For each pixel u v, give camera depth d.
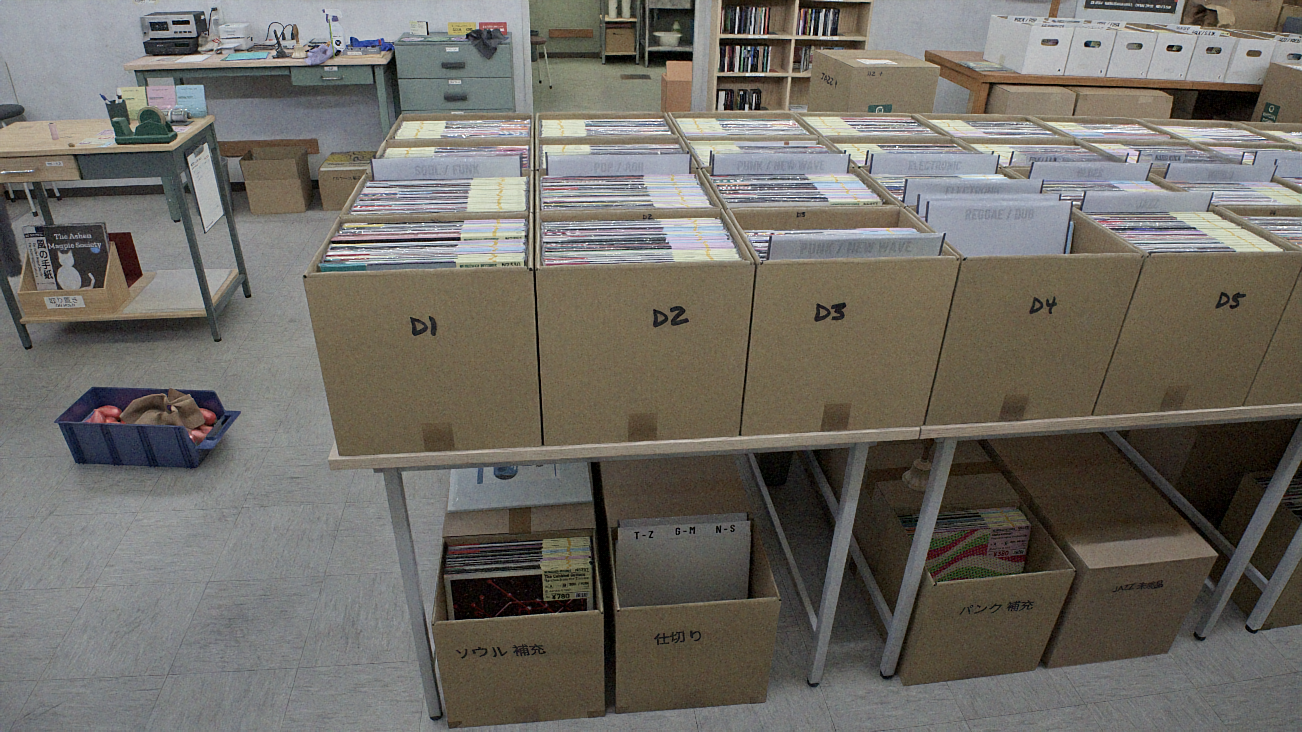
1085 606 1.819
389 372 1.289
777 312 1.324
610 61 8.815
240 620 1.985
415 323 1.253
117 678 1.815
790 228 1.513
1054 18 3.593
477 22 4.520
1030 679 1.895
